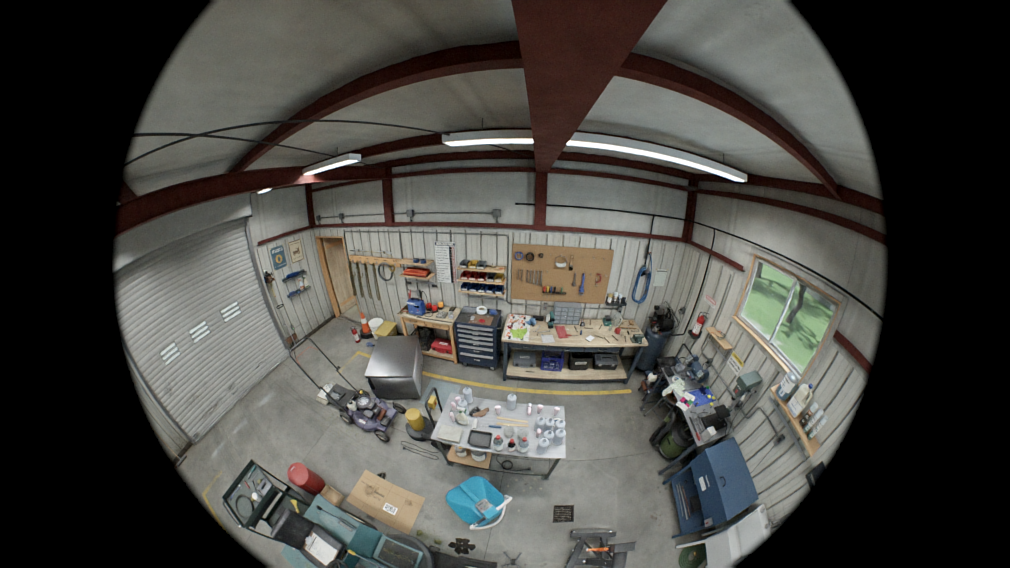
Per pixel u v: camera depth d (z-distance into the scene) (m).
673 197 2.436
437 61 0.515
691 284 2.362
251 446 0.809
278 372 2.304
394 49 0.434
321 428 1.727
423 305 3.273
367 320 4.098
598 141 1.124
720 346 1.586
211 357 1.039
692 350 2.099
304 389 2.229
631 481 1.298
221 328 1.386
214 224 1.218
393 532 0.766
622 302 3.035
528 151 2.572
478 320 3.113
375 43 0.365
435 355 3.462
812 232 0.457
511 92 0.824
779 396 0.466
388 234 3.349
